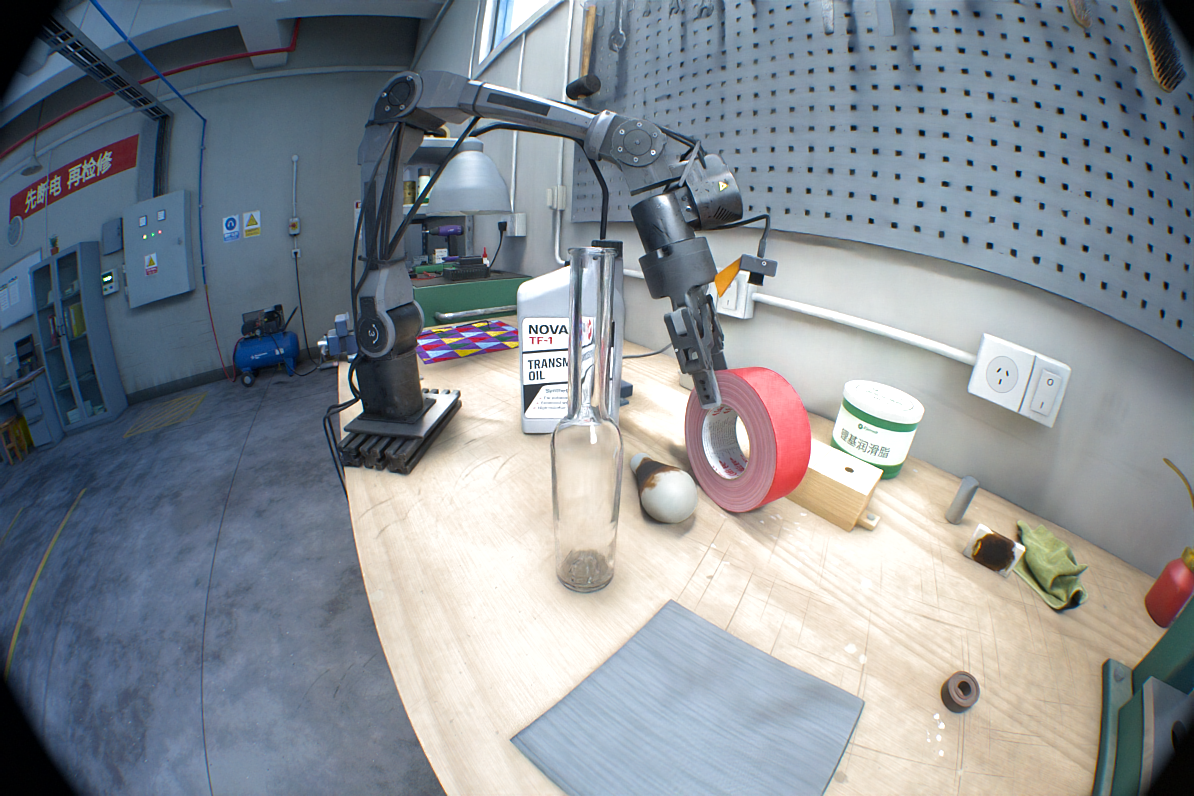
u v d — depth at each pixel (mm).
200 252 2123
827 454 402
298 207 2696
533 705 190
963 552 284
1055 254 243
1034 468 319
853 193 484
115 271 1395
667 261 351
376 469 415
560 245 1176
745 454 499
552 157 1113
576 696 195
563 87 959
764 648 232
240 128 1935
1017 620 182
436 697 182
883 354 512
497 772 141
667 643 237
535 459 469
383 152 302
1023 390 308
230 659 605
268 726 480
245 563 983
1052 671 112
